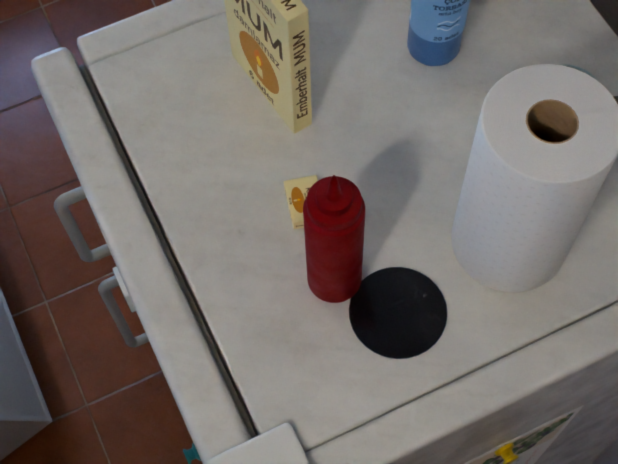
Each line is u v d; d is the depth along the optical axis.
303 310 0.997
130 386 2.657
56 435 2.604
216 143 1.086
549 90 0.836
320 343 0.982
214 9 1.167
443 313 0.987
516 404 0.968
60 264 2.821
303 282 1.011
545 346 0.974
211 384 0.968
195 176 1.069
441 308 0.989
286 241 1.032
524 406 0.996
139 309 1.009
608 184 1.051
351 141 1.083
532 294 0.998
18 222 2.884
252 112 1.103
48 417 2.435
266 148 1.082
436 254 1.020
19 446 2.477
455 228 0.993
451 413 0.947
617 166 1.060
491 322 0.986
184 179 1.067
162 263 1.029
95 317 2.747
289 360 0.975
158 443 2.587
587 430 1.364
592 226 1.030
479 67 1.121
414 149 1.076
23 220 2.887
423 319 0.983
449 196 1.050
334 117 1.097
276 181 1.063
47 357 2.700
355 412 0.950
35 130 3.021
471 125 1.087
